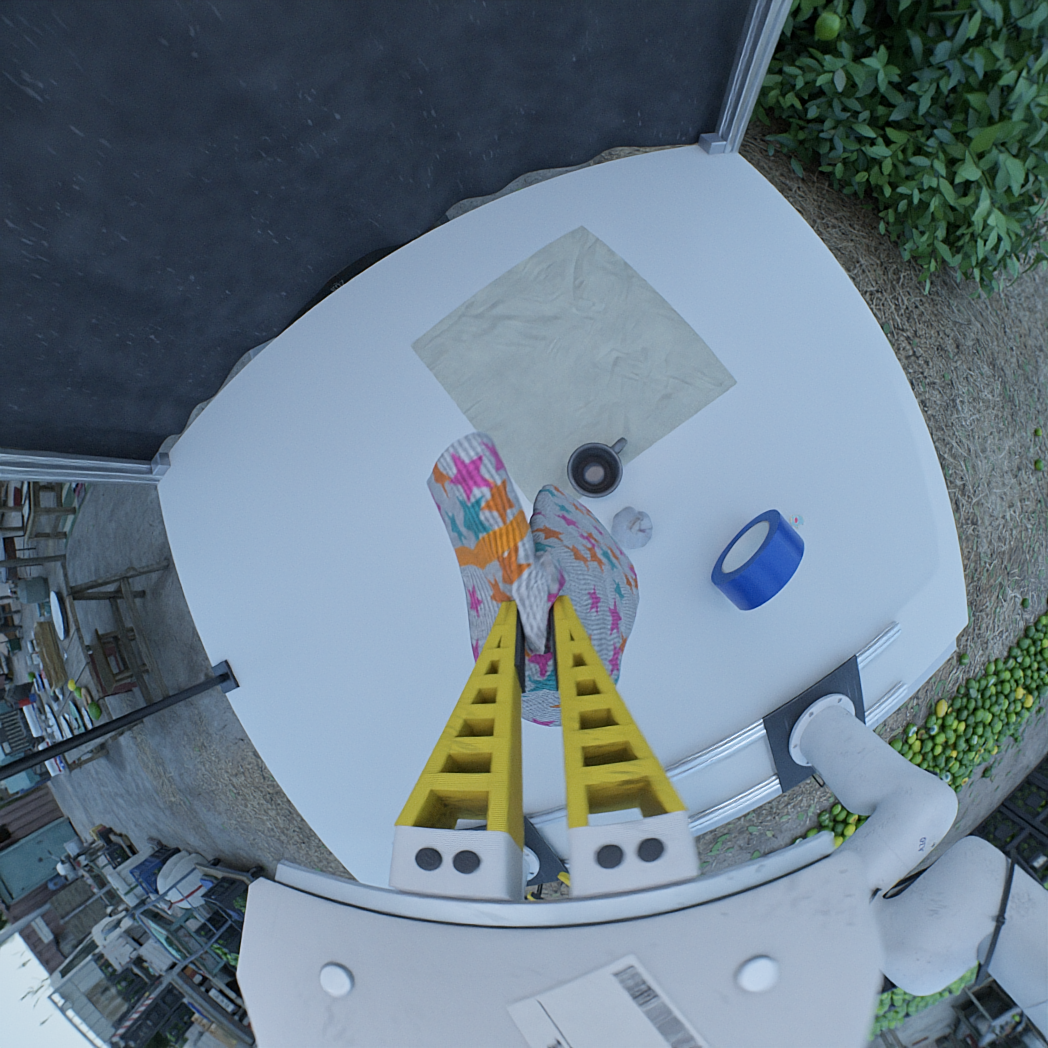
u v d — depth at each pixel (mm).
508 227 524
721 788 508
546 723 134
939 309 966
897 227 731
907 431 446
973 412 974
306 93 187
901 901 127
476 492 105
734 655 504
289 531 587
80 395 326
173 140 146
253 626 607
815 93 639
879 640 450
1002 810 821
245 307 476
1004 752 901
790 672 491
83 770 2305
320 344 571
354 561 571
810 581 485
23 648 2627
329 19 117
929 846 148
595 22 194
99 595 1175
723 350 492
